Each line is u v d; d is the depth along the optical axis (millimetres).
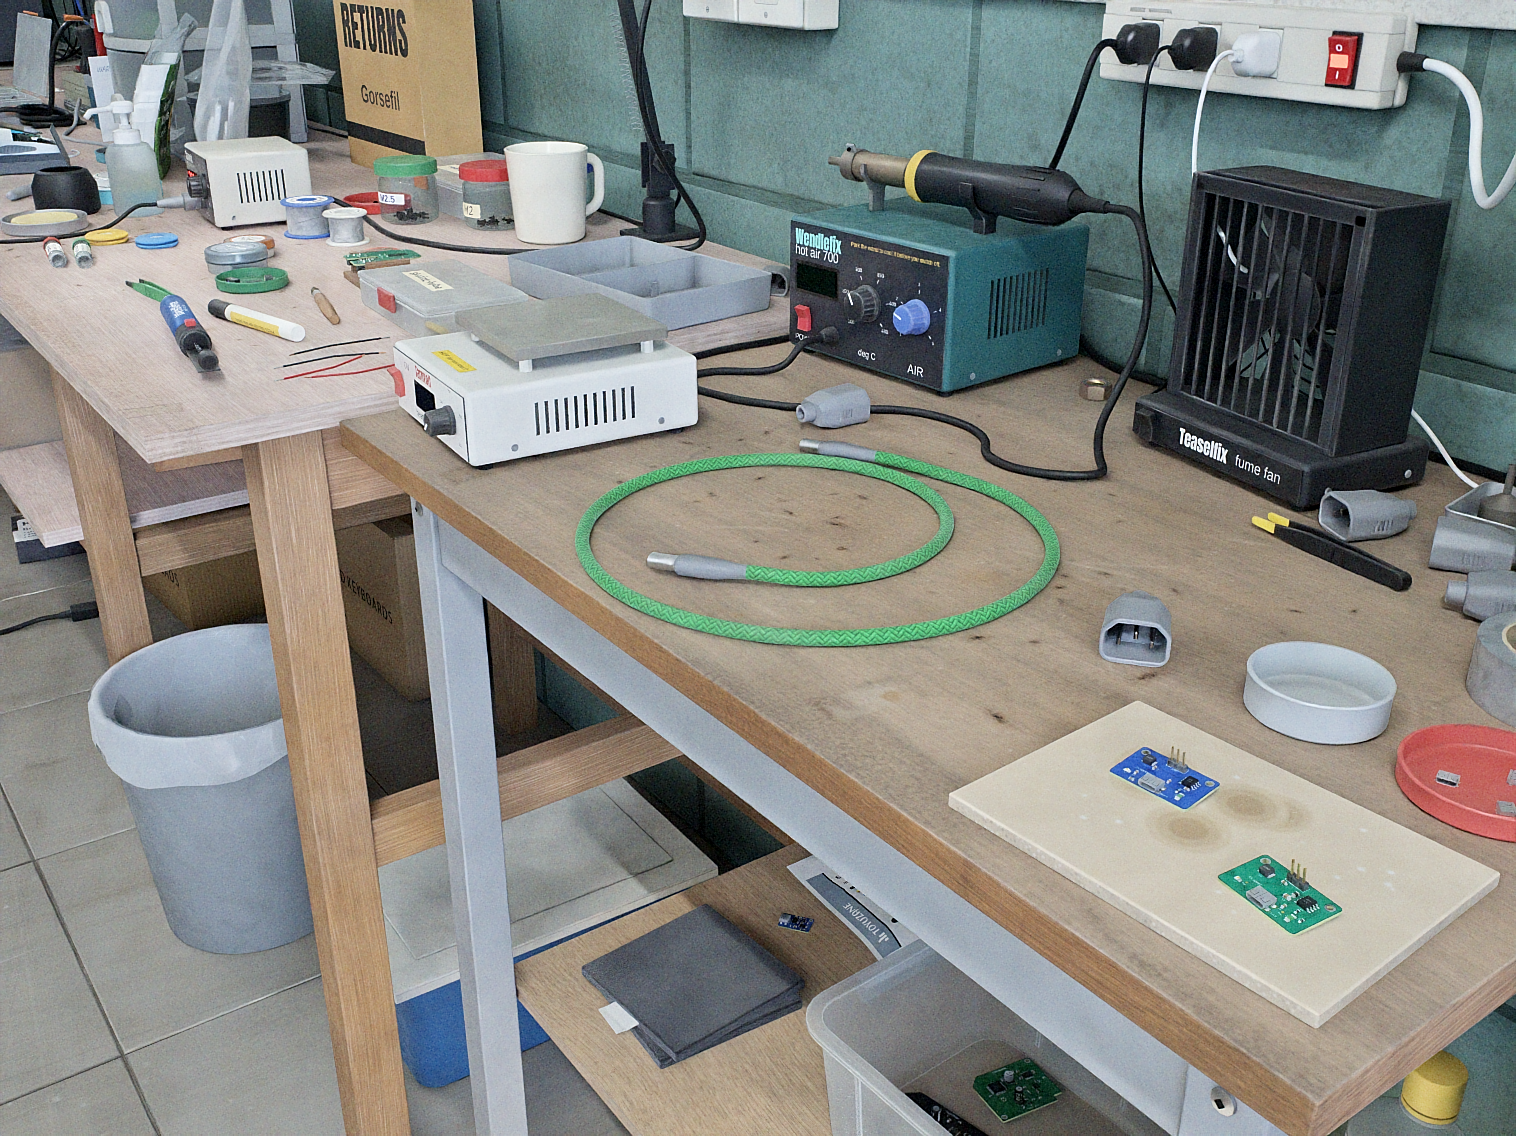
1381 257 744
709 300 1141
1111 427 922
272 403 965
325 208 1446
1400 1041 424
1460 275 847
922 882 589
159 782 1469
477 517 787
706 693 627
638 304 1110
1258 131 934
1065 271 1007
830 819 634
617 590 688
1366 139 876
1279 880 479
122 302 1210
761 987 1082
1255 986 441
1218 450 828
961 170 968
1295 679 618
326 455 1010
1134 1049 509
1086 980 468
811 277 1036
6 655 2239
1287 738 577
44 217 1477
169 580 2330
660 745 1284
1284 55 869
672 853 1513
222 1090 1417
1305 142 909
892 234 977
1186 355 871
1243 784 536
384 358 1061
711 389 976
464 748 1001
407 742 2006
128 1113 1390
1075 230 1000
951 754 566
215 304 1158
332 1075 1436
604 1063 1036
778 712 596
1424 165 851
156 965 1584
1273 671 617
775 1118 989
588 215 1552
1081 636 658
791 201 1348
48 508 1671
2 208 1586
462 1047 1409
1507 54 797
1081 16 1025
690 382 894
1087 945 464
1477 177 781
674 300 1118
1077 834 507
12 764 1955
